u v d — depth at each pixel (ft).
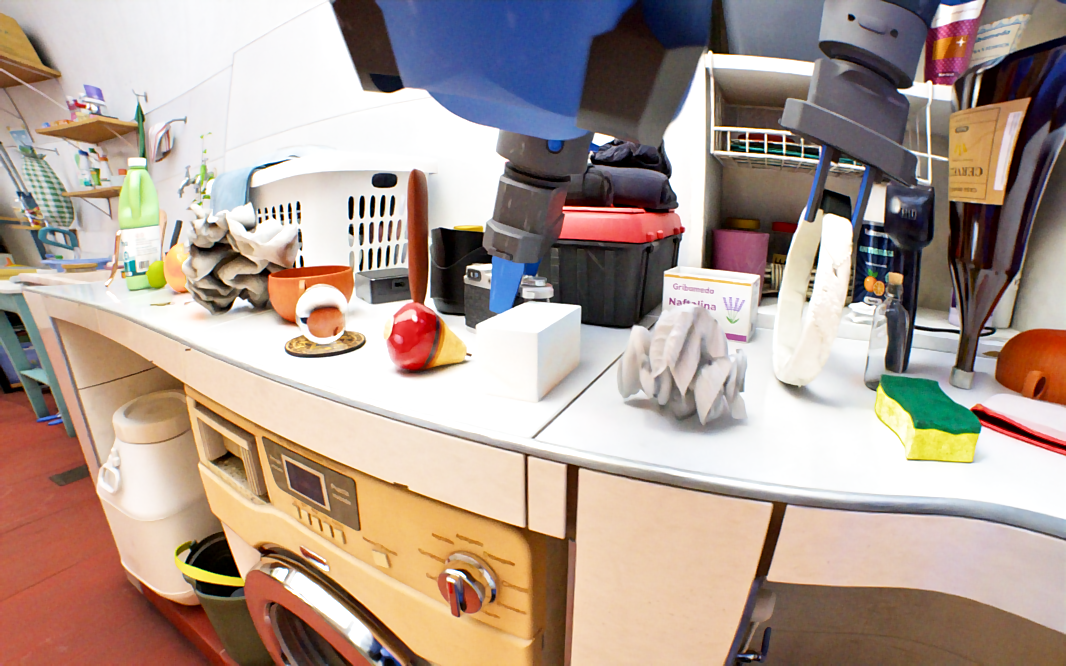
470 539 1.262
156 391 3.536
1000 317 1.805
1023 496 0.673
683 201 2.825
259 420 1.448
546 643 1.389
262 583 1.706
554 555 1.359
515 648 1.272
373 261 2.941
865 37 0.859
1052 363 1.088
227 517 1.962
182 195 5.644
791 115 1.088
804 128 1.060
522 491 1.047
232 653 2.723
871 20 0.833
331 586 1.629
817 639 2.952
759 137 2.164
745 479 0.867
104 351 3.193
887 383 1.083
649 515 0.937
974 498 0.676
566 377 1.406
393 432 1.170
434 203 3.511
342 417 1.242
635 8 0.350
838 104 1.000
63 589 3.643
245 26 4.179
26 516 4.577
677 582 0.942
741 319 1.751
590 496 0.981
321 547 1.570
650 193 2.051
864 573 0.770
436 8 0.319
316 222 2.526
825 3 0.958
